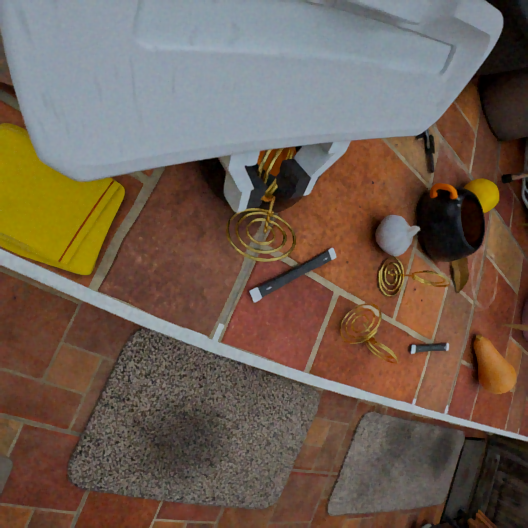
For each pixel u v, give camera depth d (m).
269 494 0.950
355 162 0.349
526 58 0.350
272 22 0.072
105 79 0.060
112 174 0.082
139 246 0.225
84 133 0.067
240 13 0.066
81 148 0.070
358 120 0.125
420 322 0.410
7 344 0.606
